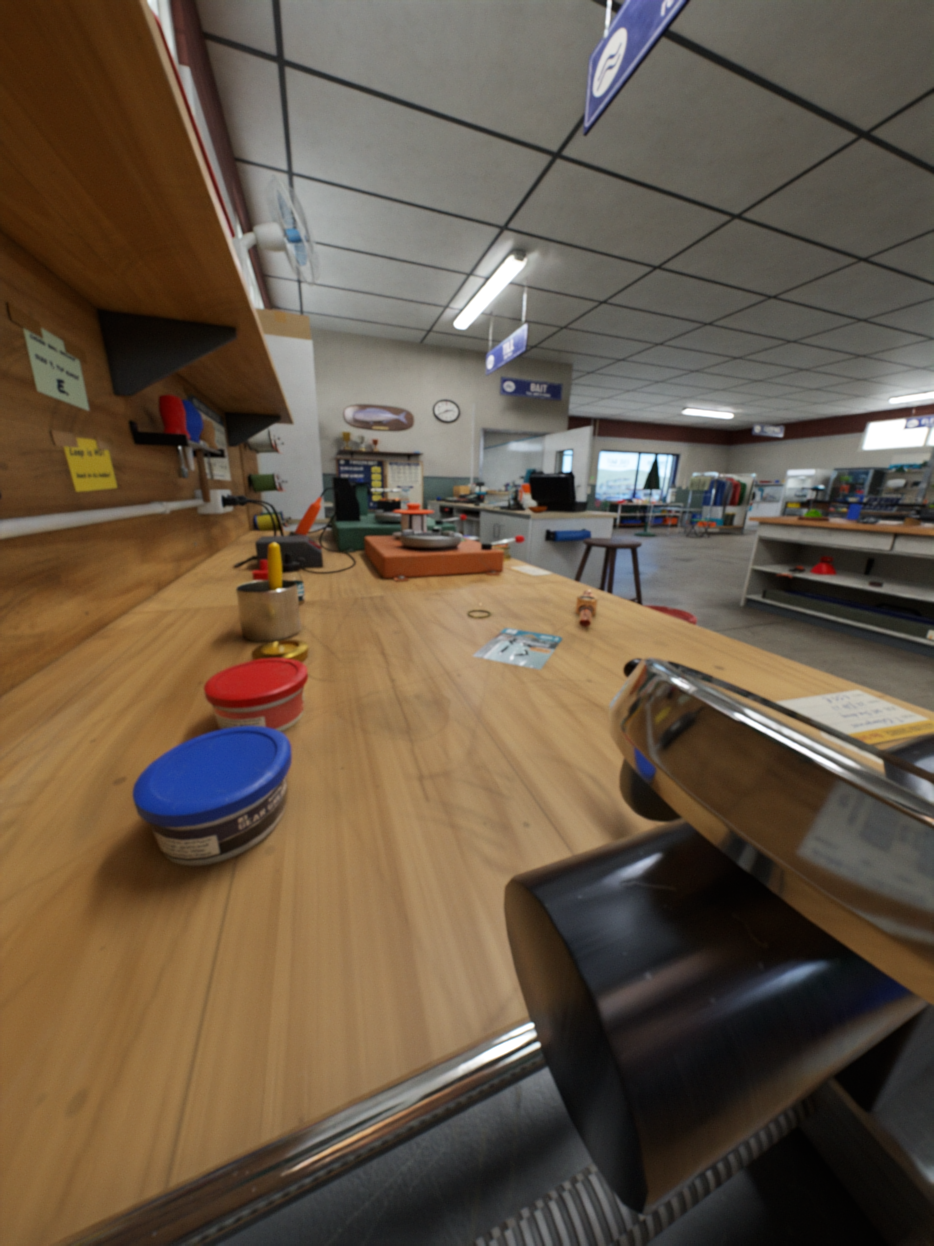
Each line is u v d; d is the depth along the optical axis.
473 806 0.215
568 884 0.057
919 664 2.081
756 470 9.897
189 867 0.178
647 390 6.443
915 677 1.931
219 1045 0.122
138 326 0.525
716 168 2.012
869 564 2.706
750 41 1.444
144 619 0.503
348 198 2.262
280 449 1.971
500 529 2.982
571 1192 0.077
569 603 0.604
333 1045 0.122
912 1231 0.075
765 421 9.043
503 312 3.688
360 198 2.261
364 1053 0.121
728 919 0.052
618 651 0.426
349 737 0.273
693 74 1.561
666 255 2.759
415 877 0.175
